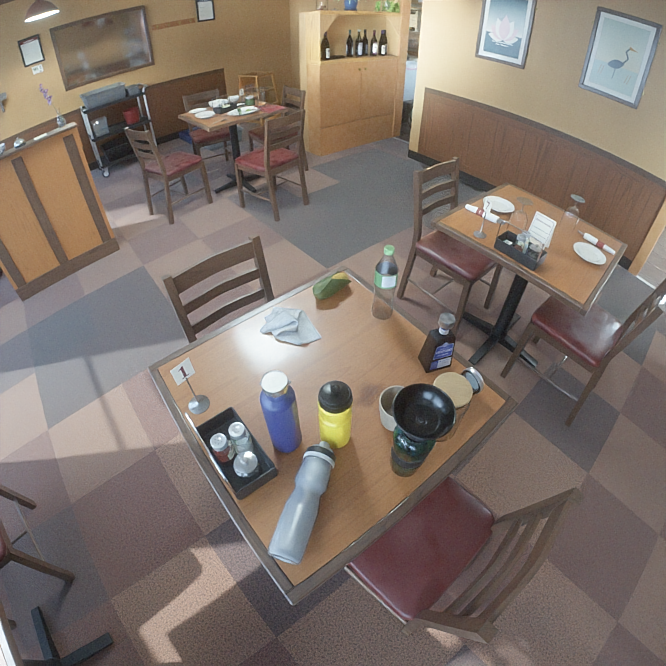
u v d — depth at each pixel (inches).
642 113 76.75
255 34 171.70
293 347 42.56
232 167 149.14
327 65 127.48
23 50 103.79
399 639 44.58
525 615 45.39
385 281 40.91
